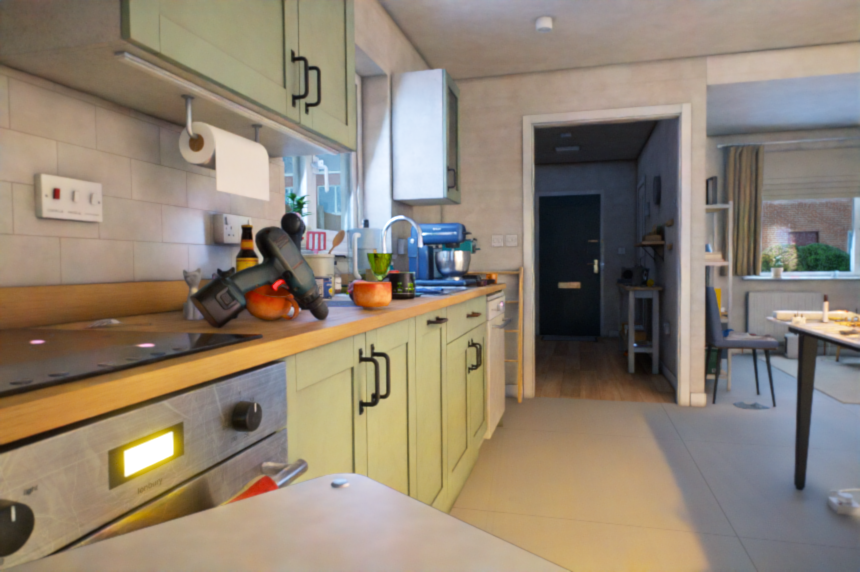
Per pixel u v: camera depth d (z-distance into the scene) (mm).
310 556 269
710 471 2758
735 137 6316
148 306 1407
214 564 262
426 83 3206
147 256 1423
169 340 835
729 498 2439
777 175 6180
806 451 2500
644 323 6768
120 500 573
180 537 289
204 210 1638
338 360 1147
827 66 3737
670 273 4851
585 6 3155
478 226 4373
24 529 451
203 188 1634
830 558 1937
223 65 1204
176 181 1525
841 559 1930
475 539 284
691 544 2043
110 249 1311
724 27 3454
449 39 3597
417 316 1701
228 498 749
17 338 877
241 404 764
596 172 7855
